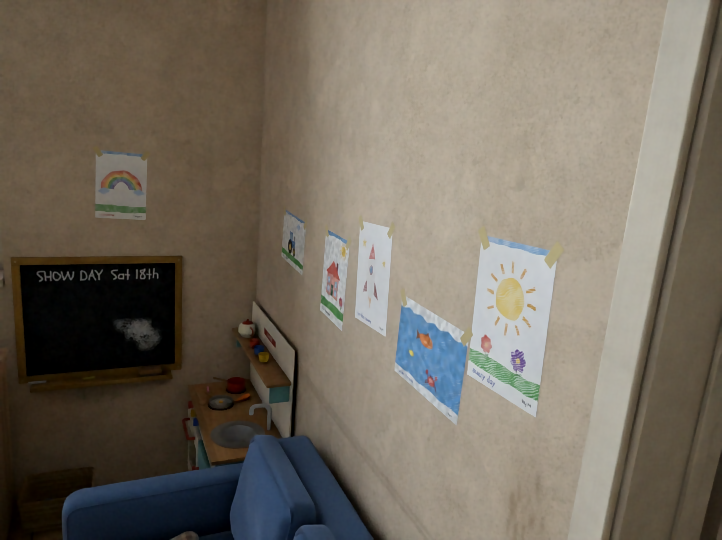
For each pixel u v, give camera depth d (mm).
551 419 945
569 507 912
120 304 2588
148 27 2378
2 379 2355
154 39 2398
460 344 1186
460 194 1175
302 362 2183
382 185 1509
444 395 1248
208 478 1918
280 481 1618
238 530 1759
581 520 865
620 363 792
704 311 778
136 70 2398
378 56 1514
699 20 676
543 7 941
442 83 1228
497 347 1072
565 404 915
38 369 2510
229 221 2715
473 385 1148
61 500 2418
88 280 2507
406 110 1379
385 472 1532
